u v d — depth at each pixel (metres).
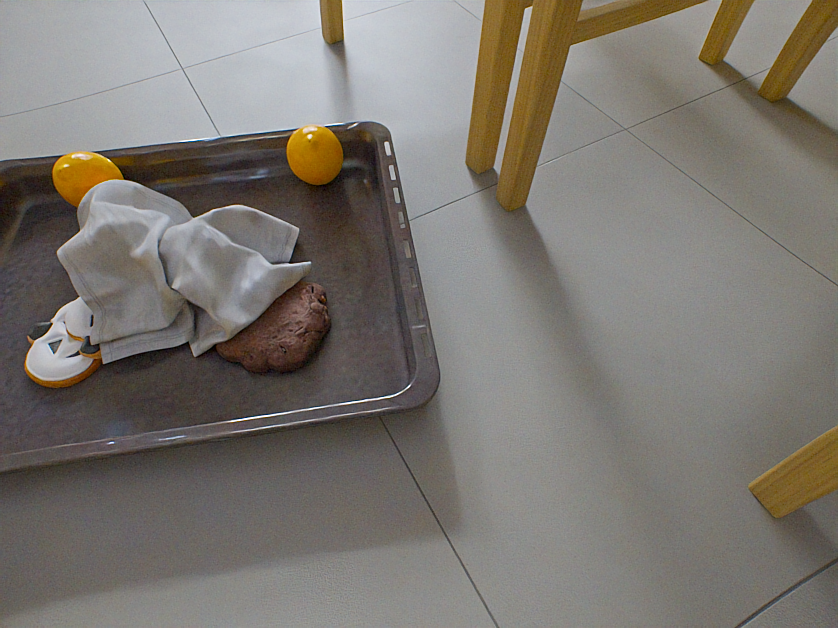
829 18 0.626
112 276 0.507
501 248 0.570
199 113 0.732
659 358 0.485
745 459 0.428
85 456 0.405
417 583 0.383
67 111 0.743
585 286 0.536
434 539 0.400
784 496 0.386
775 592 0.374
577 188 0.620
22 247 0.591
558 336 0.502
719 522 0.401
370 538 0.402
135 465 0.442
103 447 0.409
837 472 0.344
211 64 0.805
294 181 0.643
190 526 0.411
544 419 0.454
